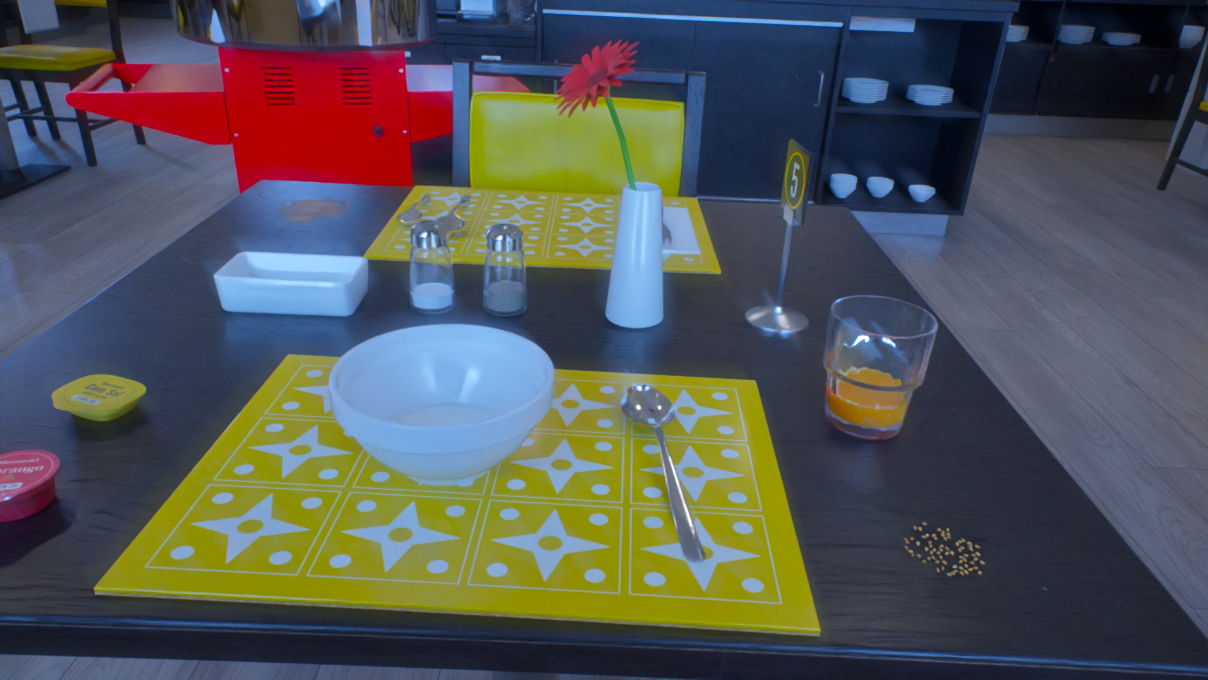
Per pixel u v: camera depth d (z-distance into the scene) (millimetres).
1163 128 5372
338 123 1662
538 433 599
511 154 1507
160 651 442
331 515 508
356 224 1002
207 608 444
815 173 3374
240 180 1652
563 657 441
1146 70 5178
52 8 3324
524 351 584
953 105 3346
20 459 519
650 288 761
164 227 3157
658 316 779
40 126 4448
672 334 768
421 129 1717
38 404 615
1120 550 520
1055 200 4032
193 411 615
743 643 438
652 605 452
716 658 440
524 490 538
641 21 3118
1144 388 2339
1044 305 2847
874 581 484
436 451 484
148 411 613
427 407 593
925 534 524
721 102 3260
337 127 1664
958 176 3413
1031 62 5185
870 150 3669
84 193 3477
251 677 1329
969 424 647
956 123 3458
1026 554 512
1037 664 439
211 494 521
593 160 1502
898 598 472
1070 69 5179
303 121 1641
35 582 456
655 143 1487
